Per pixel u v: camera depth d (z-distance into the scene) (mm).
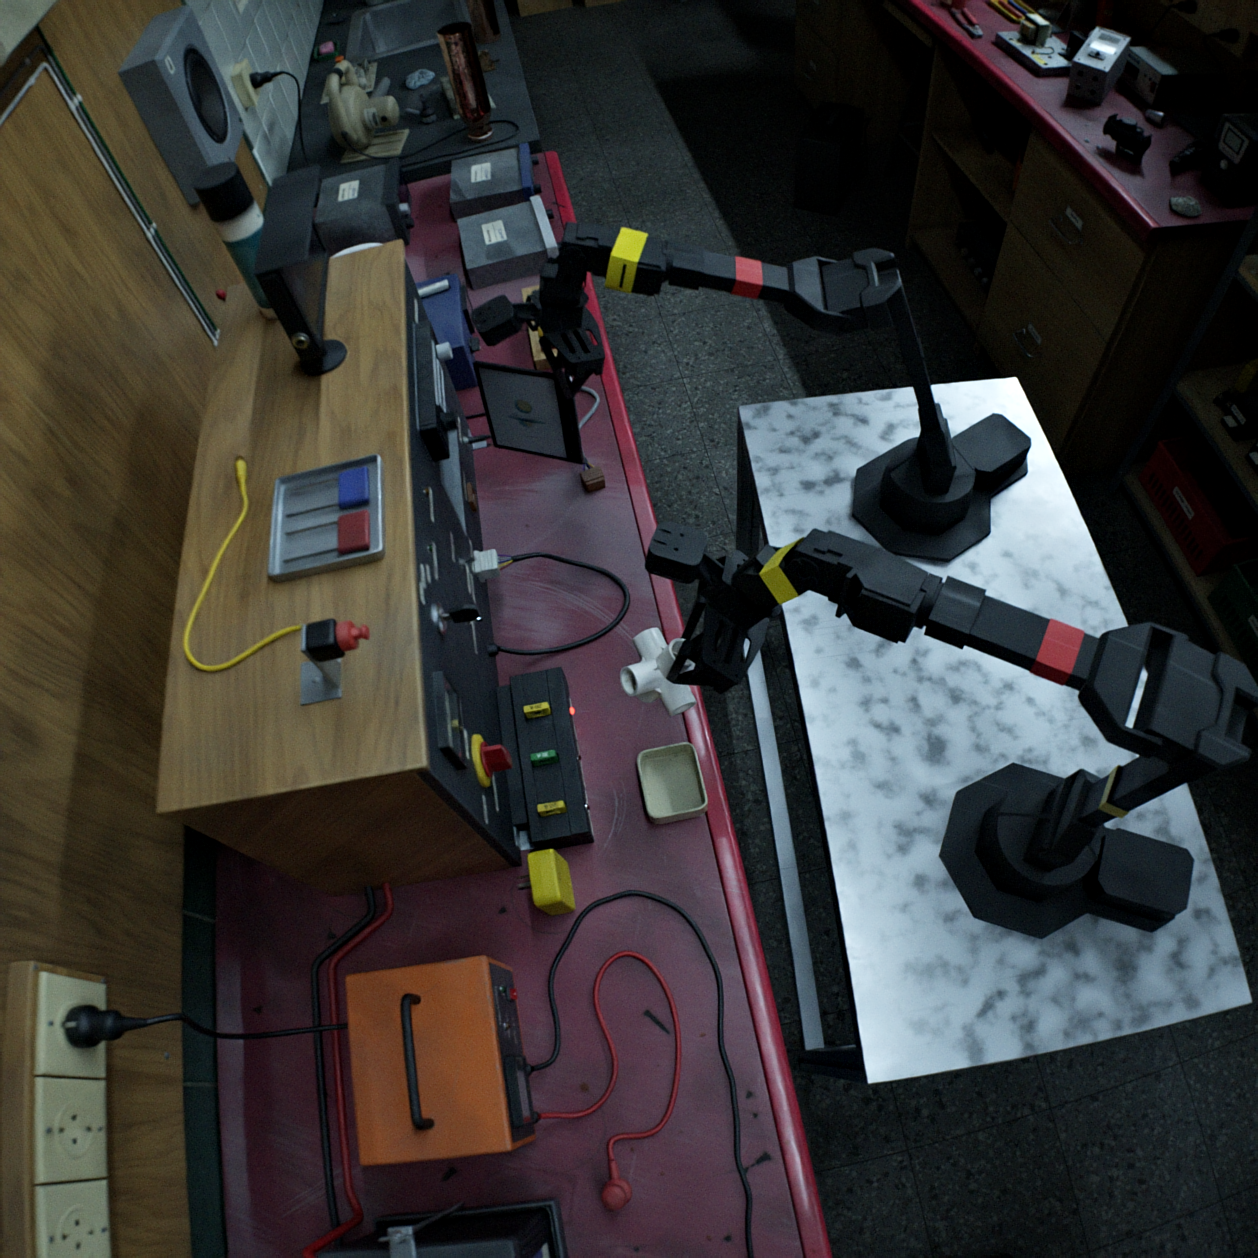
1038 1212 1293
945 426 1040
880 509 1185
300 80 2071
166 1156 693
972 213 2563
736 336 2538
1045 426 2054
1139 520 2023
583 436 1268
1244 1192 1225
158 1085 722
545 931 905
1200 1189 1249
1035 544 1133
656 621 1088
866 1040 846
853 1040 1520
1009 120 2258
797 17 2932
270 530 751
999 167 2144
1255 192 1371
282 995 897
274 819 692
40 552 748
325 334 909
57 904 661
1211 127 1543
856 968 888
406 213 1558
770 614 732
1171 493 1846
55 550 774
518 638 1102
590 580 1133
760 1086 792
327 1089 838
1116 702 558
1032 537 1139
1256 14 1253
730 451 2303
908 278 2594
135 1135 661
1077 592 1085
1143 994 817
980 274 2395
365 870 870
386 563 729
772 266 879
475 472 1259
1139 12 1807
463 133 1803
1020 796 880
